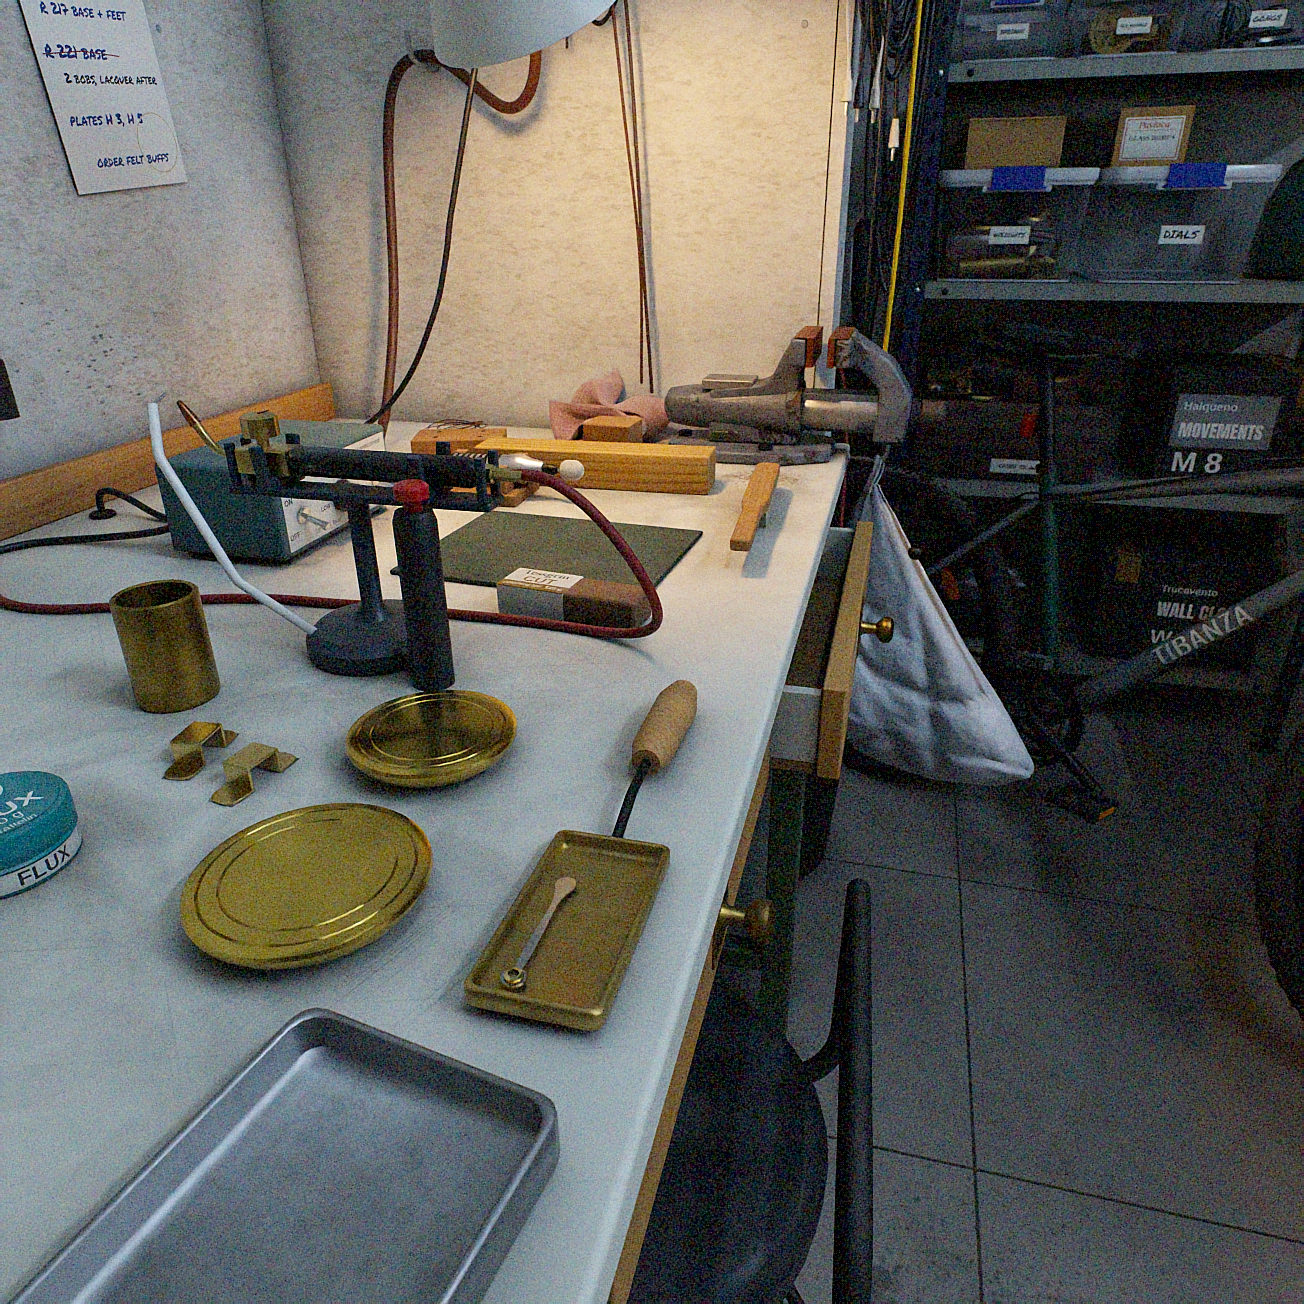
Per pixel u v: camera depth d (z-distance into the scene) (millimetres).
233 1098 273
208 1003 325
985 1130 1275
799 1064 727
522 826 416
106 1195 262
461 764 432
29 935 357
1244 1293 1082
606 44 979
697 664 561
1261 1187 1198
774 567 709
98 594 673
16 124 784
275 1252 244
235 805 433
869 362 948
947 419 2036
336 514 767
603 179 1034
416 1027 315
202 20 970
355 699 525
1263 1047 1395
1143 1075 1353
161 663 499
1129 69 1686
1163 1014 1454
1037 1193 1194
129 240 908
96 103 853
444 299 1138
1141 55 1673
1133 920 1644
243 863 368
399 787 445
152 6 906
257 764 441
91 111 849
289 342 1159
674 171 1012
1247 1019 1443
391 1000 326
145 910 369
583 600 603
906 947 1590
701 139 993
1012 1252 1127
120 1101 290
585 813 425
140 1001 326
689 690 491
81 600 663
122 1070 300
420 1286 236
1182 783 2027
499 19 633
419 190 1091
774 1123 674
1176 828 1882
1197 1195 1189
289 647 588
